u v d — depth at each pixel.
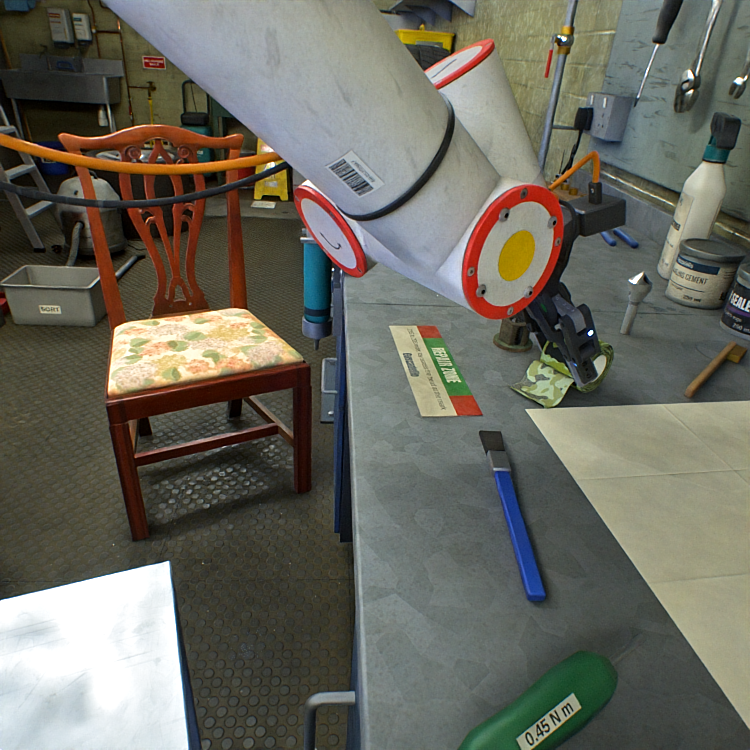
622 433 0.525
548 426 0.527
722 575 0.383
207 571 1.461
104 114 5.116
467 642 0.327
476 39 2.665
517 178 0.438
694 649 0.332
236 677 1.222
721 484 0.468
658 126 1.132
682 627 0.345
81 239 3.278
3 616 0.463
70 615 0.468
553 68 1.725
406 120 0.251
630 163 1.235
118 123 5.438
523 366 0.630
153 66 5.216
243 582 1.438
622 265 0.980
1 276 3.083
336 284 0.895
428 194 0.279
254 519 1.631
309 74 0.219
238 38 0.203
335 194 0.279
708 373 0.616
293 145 0.248
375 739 0.278
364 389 0.565
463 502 0.430
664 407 0.570
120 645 0.447
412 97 0.251
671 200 1.113
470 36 2.783
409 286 0.824
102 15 4.998
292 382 1.531
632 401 0.578
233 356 1.479
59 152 0.269
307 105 0.229
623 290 0.869
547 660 0.321
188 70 0.222
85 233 3.263
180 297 2.992
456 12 3.116
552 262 0.349
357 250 0.393
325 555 1.532
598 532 0.412
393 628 0.332
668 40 1.105
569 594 0.362
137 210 1.566
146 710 0.406
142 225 1.586
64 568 1.440
